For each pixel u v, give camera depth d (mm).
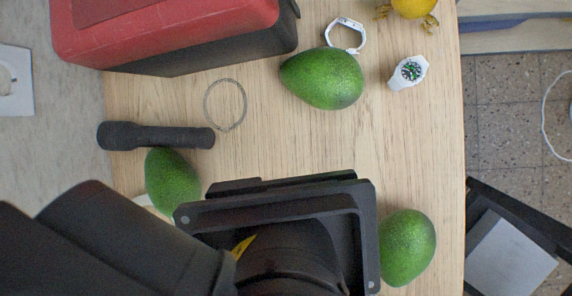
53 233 58
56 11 246
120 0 228
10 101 304
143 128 408
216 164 421
